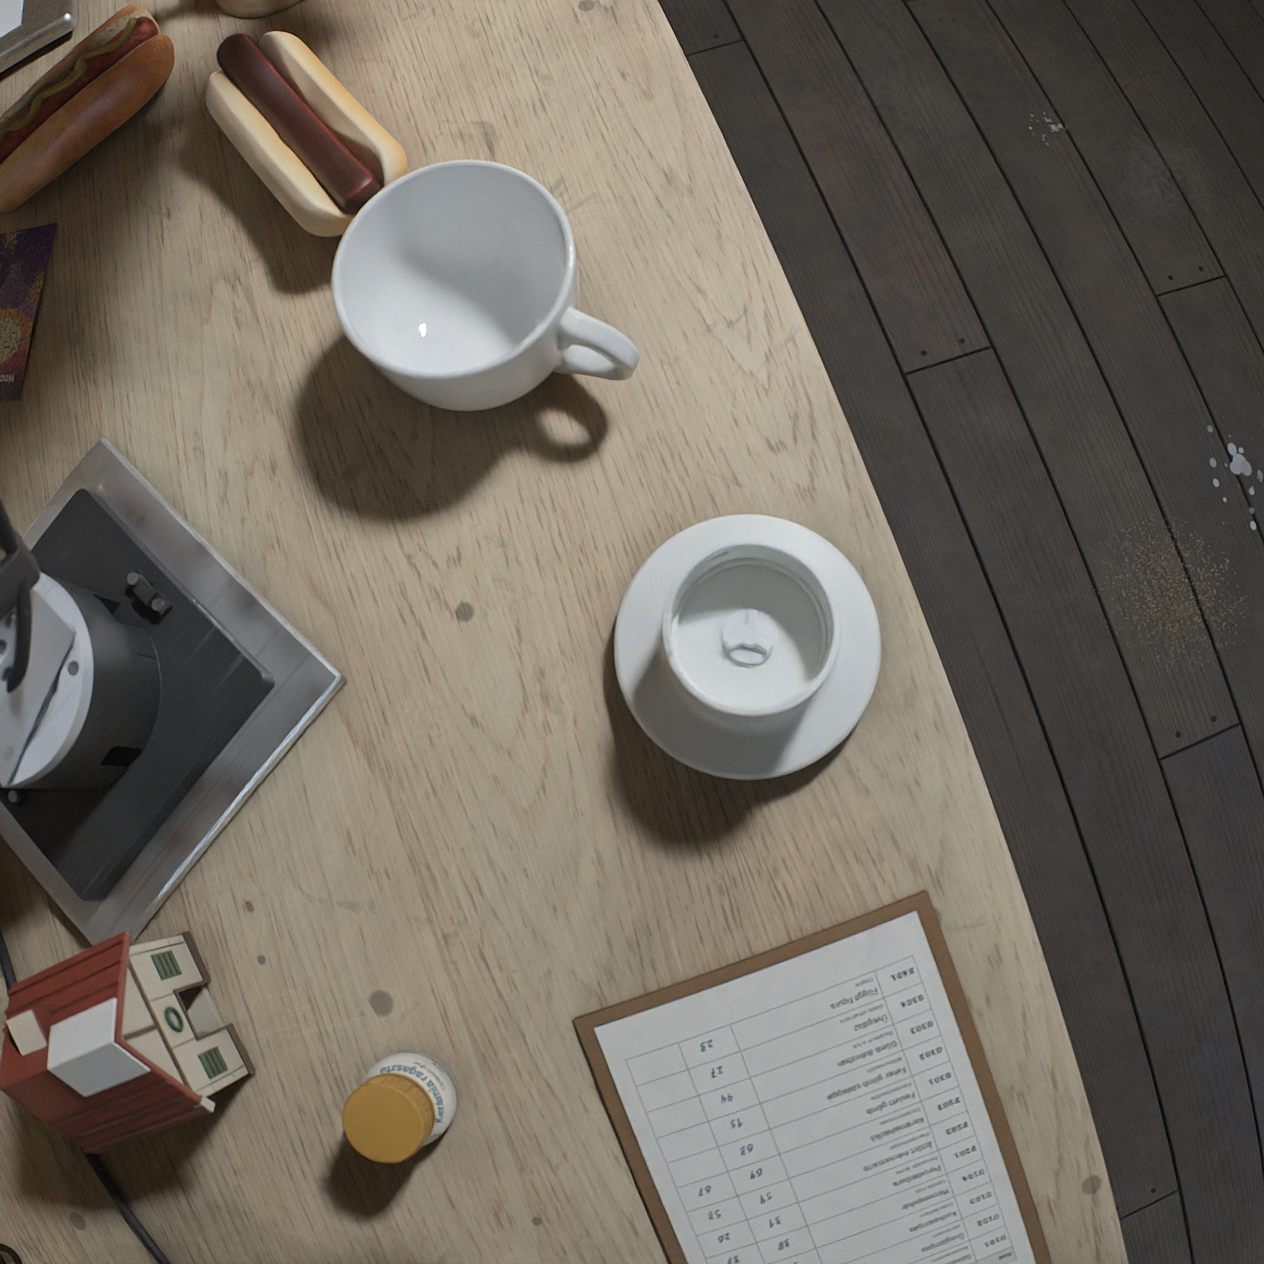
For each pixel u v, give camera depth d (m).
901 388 1.430
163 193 0.539
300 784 0.482
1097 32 1.513
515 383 0.458
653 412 0.501
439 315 0.508
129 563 0.477
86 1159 0.456
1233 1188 1.219
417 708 0.485
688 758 0.456
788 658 0.438
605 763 0.476
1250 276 1.432
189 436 0.513
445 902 0.470
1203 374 1.410
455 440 0.504
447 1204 0.447
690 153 0.522
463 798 0.477
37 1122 0.460
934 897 0.458
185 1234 0.448
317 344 0.516
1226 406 1.401
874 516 0.487
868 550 0.485
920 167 1.484
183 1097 0.387
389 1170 0.451
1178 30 1.510
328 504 0.503
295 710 0.476
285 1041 0.463
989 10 1.526
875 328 1.446
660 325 0.508
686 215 0.516
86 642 0.406
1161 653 1.353
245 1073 0.451
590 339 0.445
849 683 0.455
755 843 0.467
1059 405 1.415
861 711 0.456
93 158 0.547
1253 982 1.272
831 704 0.453
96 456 0.503
